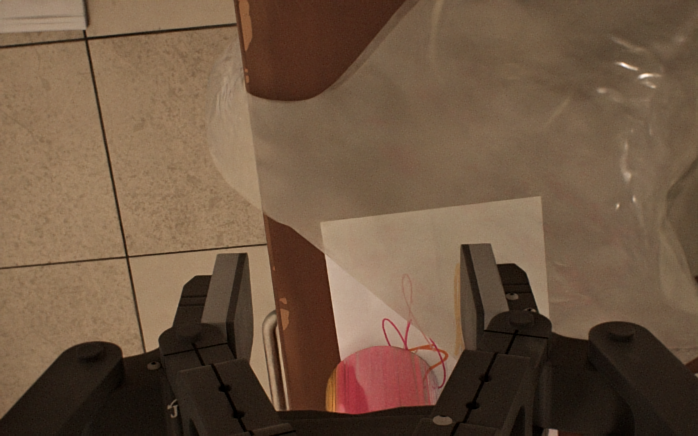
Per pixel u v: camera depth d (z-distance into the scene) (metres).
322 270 0.697
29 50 1.499
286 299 0.704
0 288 1.629
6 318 1.647
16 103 1.526
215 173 1.567
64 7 1.465
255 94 0.654
